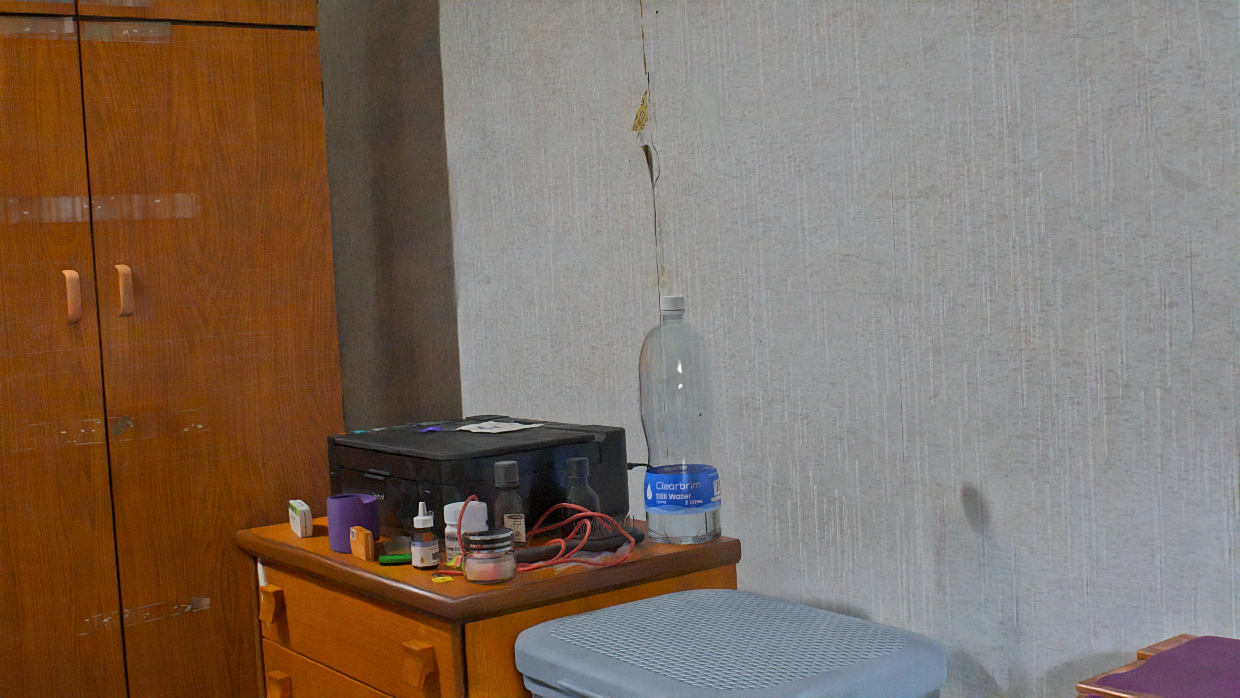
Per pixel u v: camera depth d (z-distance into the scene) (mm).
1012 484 1858
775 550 2239
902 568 2026
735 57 2223
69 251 2505
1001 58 1818
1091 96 1716
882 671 1416
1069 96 1741
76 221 2512
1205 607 1646
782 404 2200
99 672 2546
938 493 1961
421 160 3044
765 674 1404
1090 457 1758
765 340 2220
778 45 2144
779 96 2151
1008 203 1828
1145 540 1704
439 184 2990
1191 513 1652
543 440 1946
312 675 2004
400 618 1770
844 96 2044
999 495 1877
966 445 1915
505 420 2230
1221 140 1585
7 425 2448
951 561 1952
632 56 2431
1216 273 1603
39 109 2471
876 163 2005
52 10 2481
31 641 2476
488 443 1946
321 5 3373
